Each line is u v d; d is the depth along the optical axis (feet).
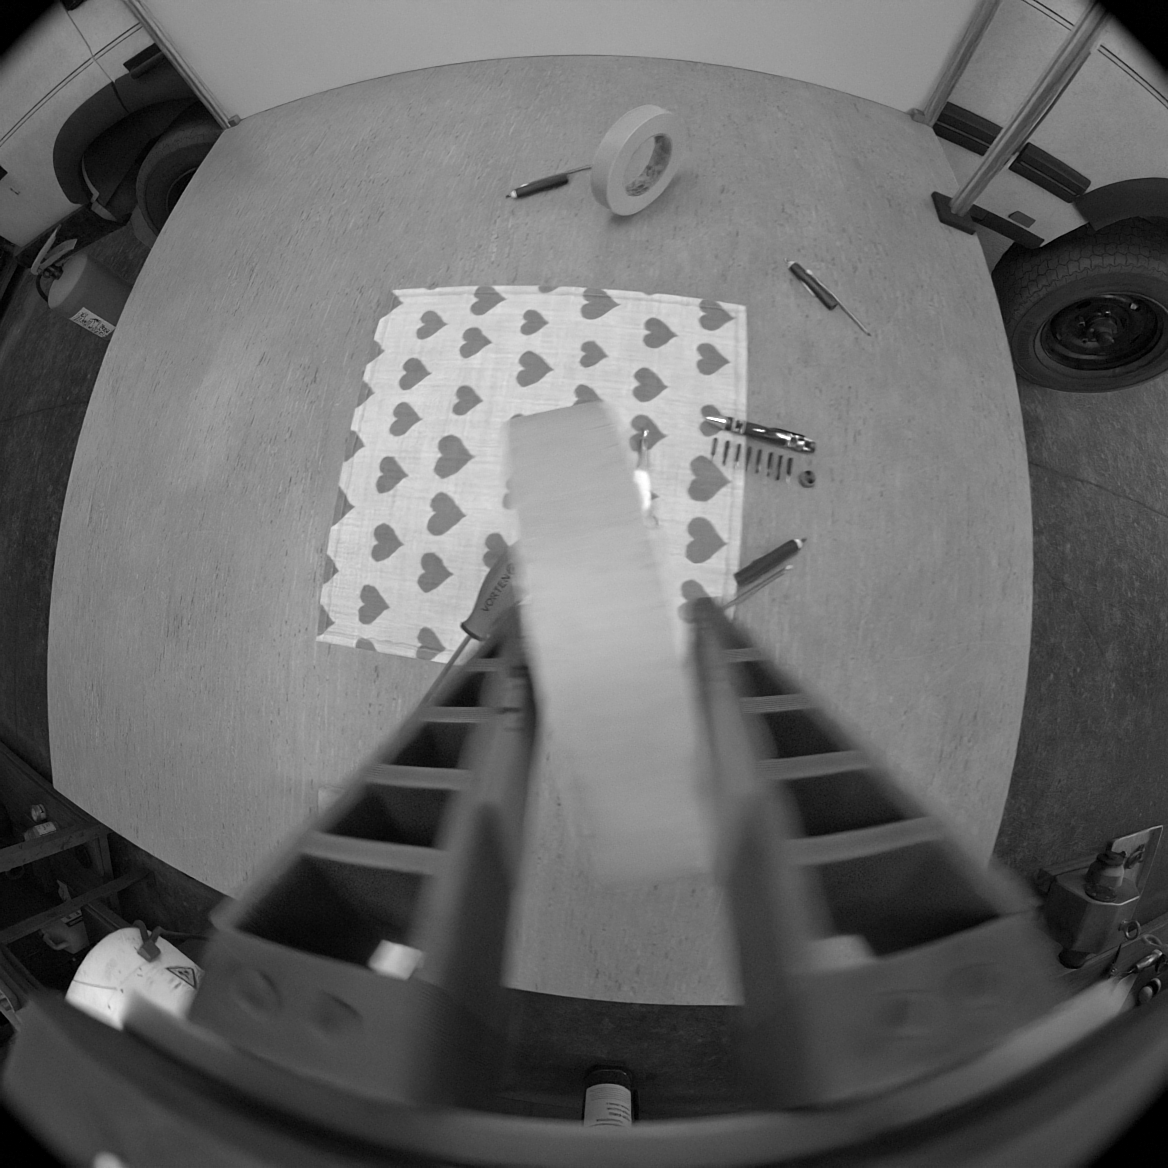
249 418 1.573
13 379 4.985
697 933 1.325
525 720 0.259
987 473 1.377
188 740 1.490
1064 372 3.339
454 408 1.508
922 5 0.843
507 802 0.205
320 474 1.528
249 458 1.558
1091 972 2.601
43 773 4.233
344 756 1.445
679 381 1.467
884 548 1.387
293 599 1.499
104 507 1.612
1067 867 3.153
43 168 1.569
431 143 1.648
